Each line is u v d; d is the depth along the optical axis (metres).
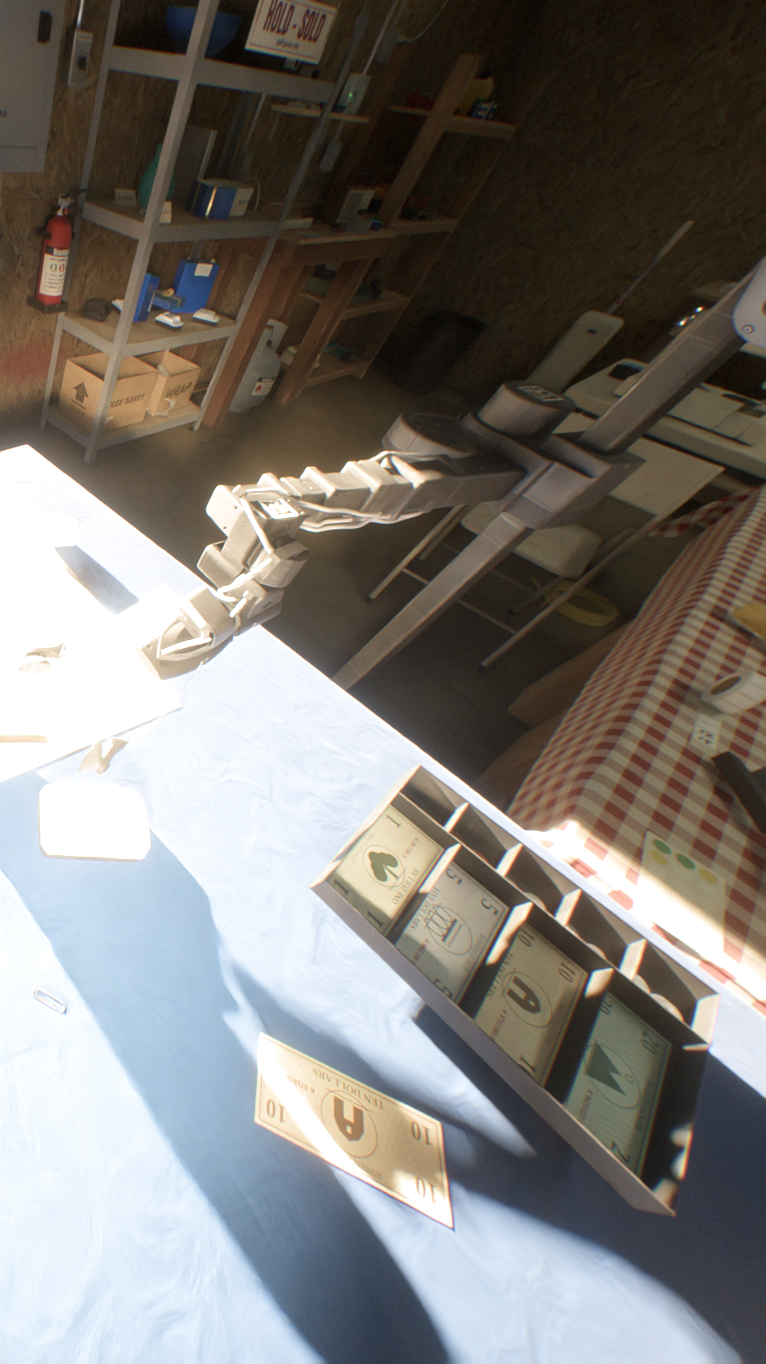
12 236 1.981
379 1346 0.363
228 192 1.980
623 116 2.792
